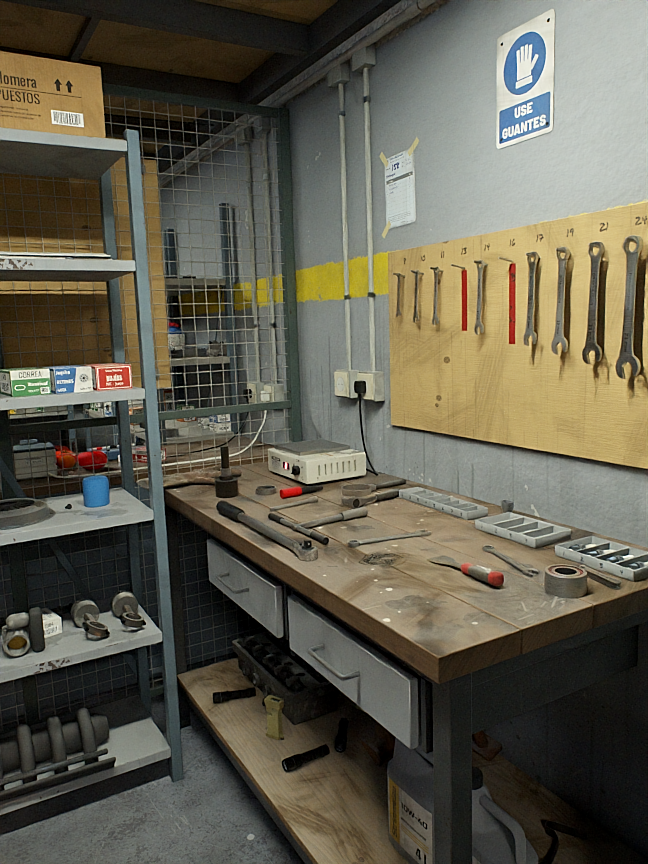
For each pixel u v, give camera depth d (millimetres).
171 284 3057
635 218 1389
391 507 1850
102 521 1952
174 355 3266
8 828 1976
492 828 1343
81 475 2445
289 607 1488
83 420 2347
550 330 1608
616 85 1414
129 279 2412
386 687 1177
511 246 1686
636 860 1513
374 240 2213
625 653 1365
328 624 1341
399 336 2122
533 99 1599
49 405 1848
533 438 1687
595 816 1659
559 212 1571
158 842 1901
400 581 1309
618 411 1470
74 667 2484
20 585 2296
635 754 1541
